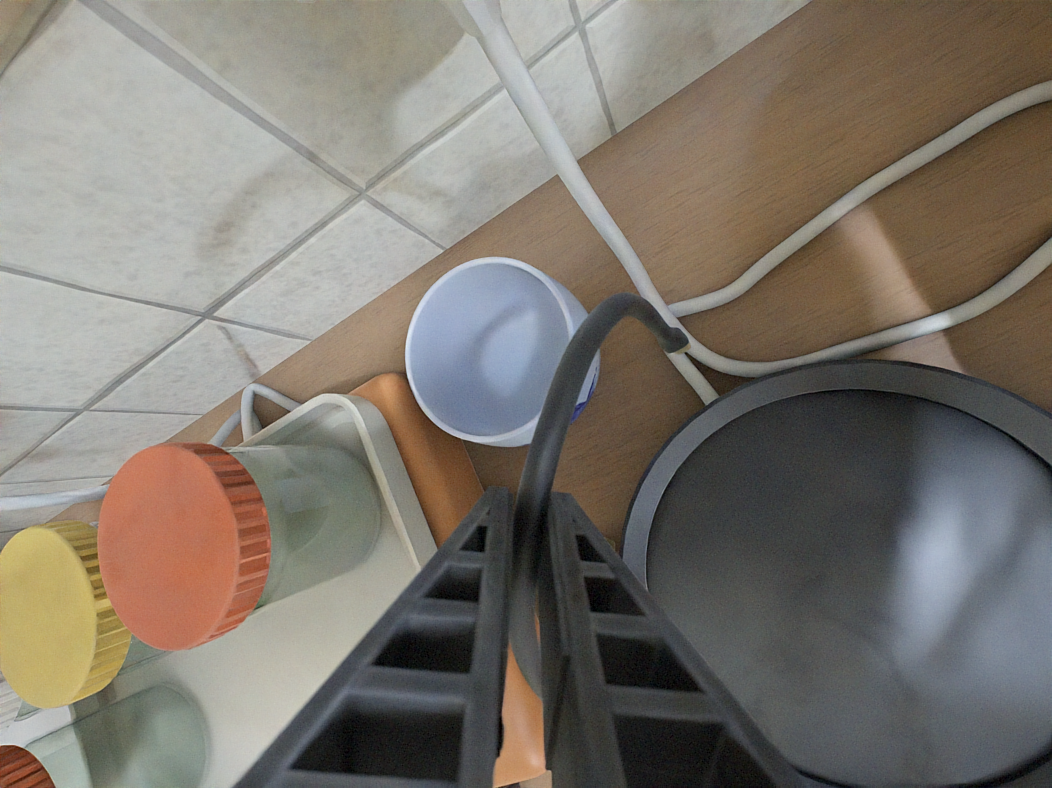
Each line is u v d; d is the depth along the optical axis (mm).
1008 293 190
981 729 181
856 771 194
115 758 277
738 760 50
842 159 216
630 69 216
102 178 164
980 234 198
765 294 225
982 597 182
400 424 227
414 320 212
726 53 231
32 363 232
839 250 215
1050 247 185
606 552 80
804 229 215
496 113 208
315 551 236
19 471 320
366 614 225
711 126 236
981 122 194
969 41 201
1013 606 179
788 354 221
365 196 221
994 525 181
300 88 163
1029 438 177
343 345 310
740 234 230
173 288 225
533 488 91
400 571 219
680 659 60
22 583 189
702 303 229
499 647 59
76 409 282
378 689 51
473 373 259
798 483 204
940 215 203
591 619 65
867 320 211
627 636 63
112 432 323
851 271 214
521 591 97
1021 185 194
